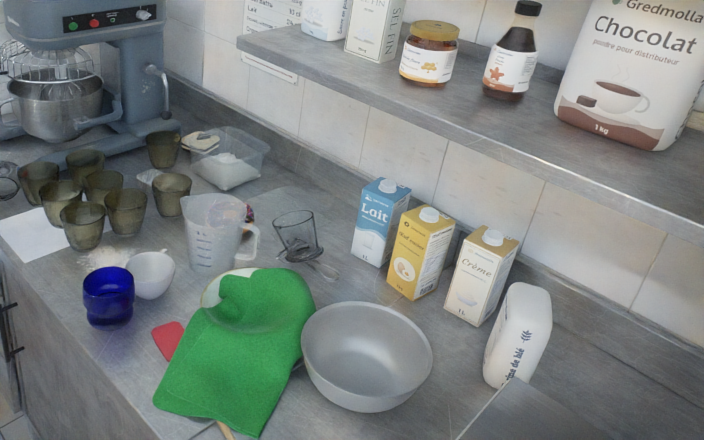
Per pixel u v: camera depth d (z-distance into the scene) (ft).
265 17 5.104
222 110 5.800
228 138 5.775
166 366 3.337
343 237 4.490
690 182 2.507
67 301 3.730
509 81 3.084
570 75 2.869
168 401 3.133
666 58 2.560
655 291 3.415
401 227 3.837
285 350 3.279
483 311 3.684
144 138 5.415
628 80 2.679
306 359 3.094
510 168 3.851
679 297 3.335
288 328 3.354
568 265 3.750
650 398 3.380
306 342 3.328
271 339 3.288
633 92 2.677
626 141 2.762
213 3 5.573
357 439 3.012
